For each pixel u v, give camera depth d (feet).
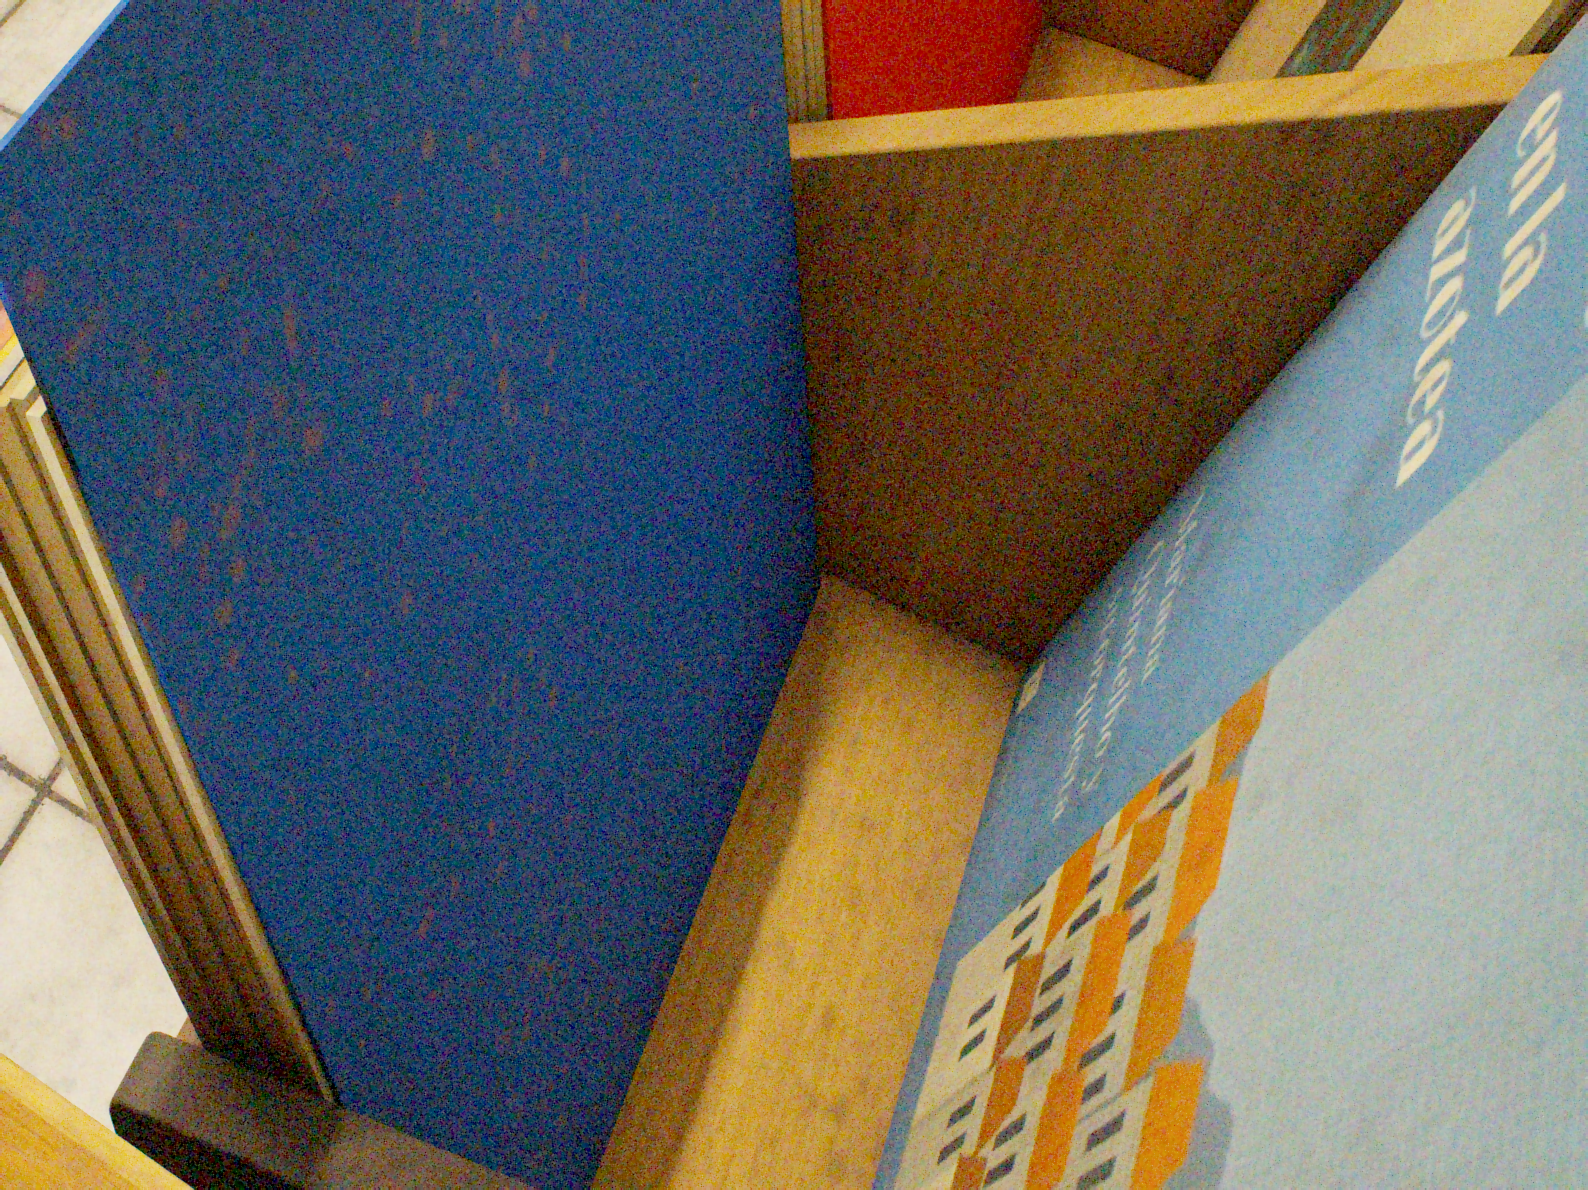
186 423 0.913
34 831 4.056
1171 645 1.552
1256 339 1.610
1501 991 0.840
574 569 1.415
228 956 1.146
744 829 1.929
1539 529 1.005
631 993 1.721
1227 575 1.491
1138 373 1.703
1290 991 1.047
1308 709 1.205
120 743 1.014
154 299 0.873
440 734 1.244
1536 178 1.233
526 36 1.188
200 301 0.907
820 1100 1.752
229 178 0.912
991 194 1.668
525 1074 1.500
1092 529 1.856
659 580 1.600
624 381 1.446
